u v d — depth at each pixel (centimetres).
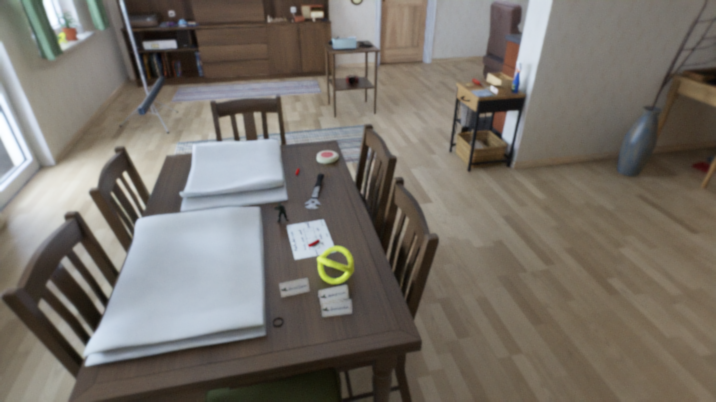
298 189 183.5
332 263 127.7
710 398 179.8
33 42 358.1
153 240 149.4
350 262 131.3
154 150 395.1
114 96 526.4
